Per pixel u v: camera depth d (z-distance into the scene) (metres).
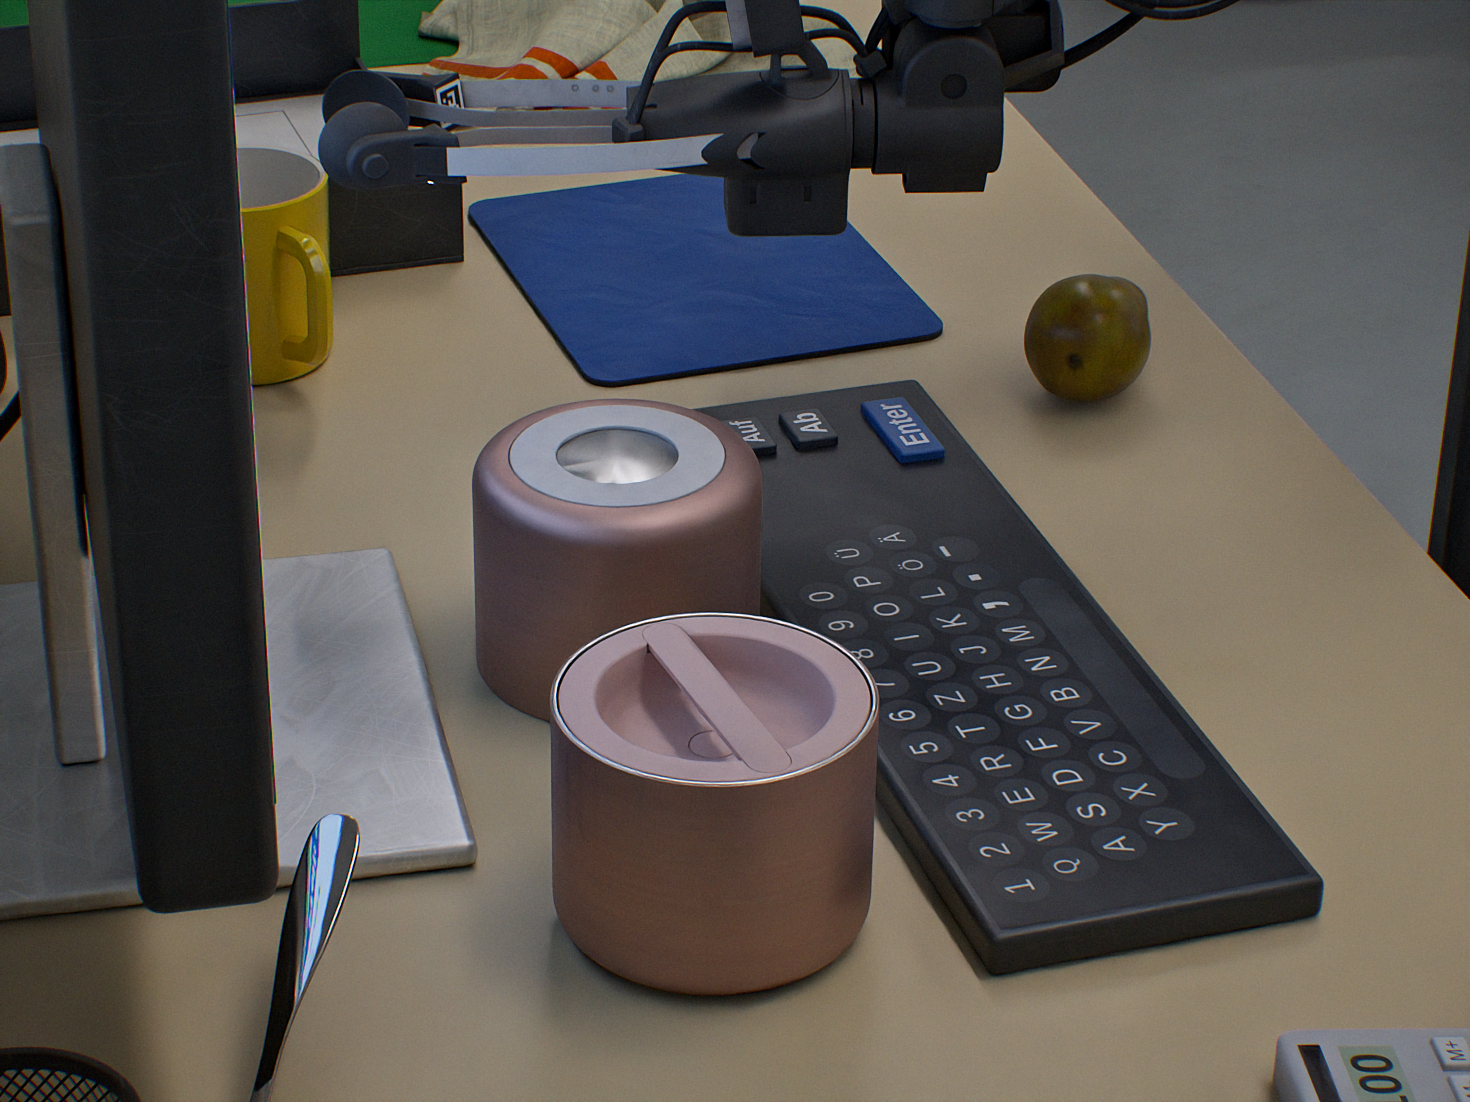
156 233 1.006
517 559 1.391
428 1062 1.223
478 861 1.332
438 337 1.732
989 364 1.714
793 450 1.592
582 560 1.376
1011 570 1.498
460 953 1.280
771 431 1.608
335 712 1.402
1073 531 1.566
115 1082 1.058
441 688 1.442
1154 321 1.759
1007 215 1.872
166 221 1.005
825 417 1.622
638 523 1.373
